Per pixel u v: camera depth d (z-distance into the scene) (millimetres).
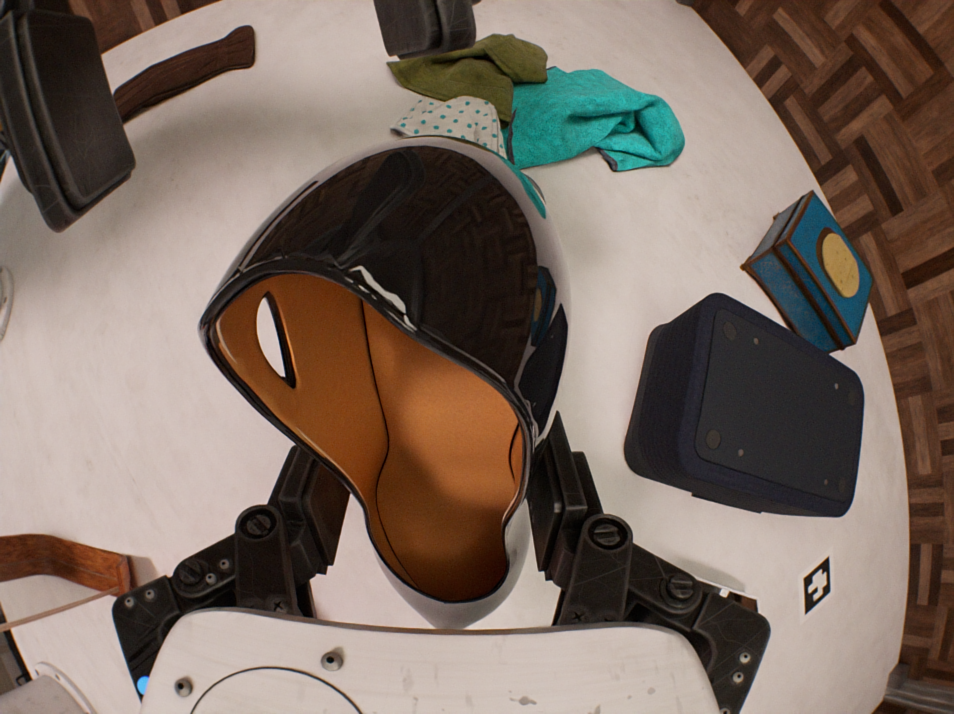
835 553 358
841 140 418
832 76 378
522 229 53
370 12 427
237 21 399
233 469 292
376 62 403
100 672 205
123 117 327
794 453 274
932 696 199
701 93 484
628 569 79
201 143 349
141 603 62
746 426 272
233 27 395
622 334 369
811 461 275
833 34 333
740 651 63
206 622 53
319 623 60
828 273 340
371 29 418
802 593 340
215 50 366
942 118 227
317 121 373
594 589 75
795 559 348
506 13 460
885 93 302
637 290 382
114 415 279
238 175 347
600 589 75
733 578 333
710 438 264
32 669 165
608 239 390
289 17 410
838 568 354
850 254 356
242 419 302
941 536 318
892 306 415
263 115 367
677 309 385
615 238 391
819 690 312
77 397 273
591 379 355
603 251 385
